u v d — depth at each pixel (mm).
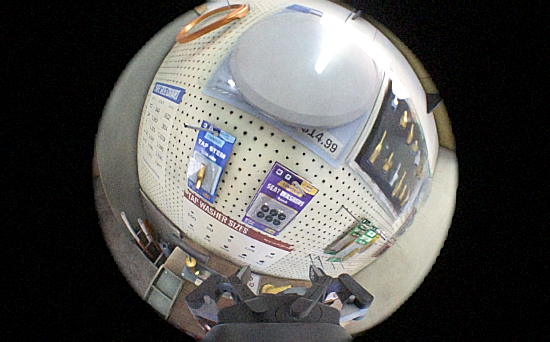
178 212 311
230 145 202
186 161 239
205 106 193
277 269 391
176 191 276
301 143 212
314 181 239
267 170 236
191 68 149
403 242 294
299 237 301
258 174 240
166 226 348
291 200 189
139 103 139
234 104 191
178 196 282
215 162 216
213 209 282
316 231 291
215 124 208
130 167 215
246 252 346
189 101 186
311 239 304
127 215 191
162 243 278
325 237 301
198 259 166
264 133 212
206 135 196
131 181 236
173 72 143
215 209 282
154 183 279
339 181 236
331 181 237
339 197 250
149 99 163
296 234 303
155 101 171
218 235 323
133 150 213
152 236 279
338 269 412
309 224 282
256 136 214
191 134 215
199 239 354
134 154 227
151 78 120
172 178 261
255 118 202
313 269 96
